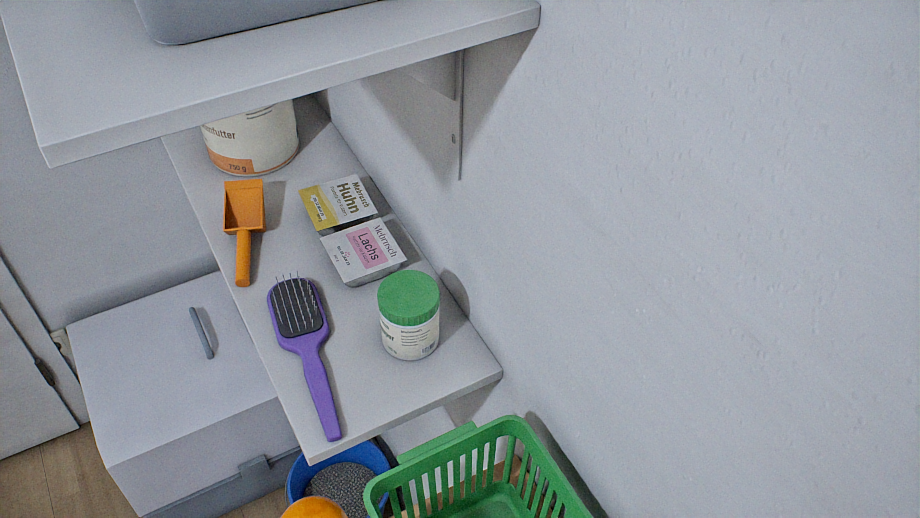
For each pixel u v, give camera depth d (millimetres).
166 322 1682
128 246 1682
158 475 1582
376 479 773
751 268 456
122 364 1608
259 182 1044
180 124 479
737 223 453
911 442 394
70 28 525
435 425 1294
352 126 1106
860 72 346
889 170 350
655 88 476
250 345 1645
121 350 1631
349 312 950
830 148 375
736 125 426
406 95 867
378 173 1073
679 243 510
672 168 489
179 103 473
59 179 1496
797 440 474
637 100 497
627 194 545
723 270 480
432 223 943
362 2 549
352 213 1026
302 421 849
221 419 1560
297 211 1065
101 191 1559
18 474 1869
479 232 817
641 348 602
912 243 353
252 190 1041
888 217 359
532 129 635
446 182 852
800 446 473
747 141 423
